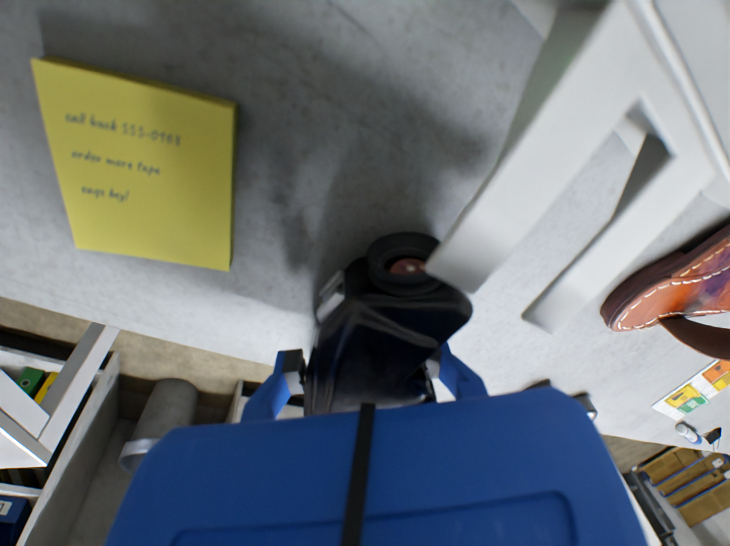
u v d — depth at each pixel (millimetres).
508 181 91
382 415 128
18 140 120
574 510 95
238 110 129
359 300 144
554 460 107
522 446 113
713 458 3147
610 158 167
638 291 221
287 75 124
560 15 89
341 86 129
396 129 143
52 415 379
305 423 129
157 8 105
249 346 213
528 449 111
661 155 112
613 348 290
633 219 106
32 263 153
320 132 139
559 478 103
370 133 142
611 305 235
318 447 120
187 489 111
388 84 131
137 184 129
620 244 113
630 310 227
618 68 75
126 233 141
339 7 113
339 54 122
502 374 283
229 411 1498
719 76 62
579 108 80
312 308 200
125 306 178
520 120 92
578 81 76
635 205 103
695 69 66
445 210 172
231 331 202
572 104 79
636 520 90
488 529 96
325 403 167
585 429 114
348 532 88
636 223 108
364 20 117
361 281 153
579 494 98
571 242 200
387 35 121
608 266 119
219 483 112
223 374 1399
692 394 400
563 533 92
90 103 109
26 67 107
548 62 88
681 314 246
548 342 264
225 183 135
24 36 101
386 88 132
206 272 173
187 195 135
